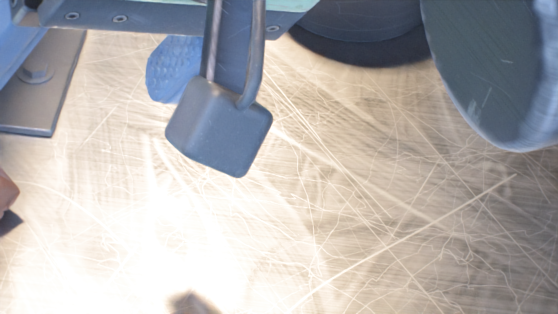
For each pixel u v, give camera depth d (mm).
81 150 617
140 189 603
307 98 646
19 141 619
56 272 569
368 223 595
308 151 623
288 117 637
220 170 377
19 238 581
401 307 565
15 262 572
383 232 592
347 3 653
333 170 615
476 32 278
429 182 613
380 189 609
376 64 664
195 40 482
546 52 257
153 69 510
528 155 627
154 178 607
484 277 578
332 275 575
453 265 581
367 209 601
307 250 583
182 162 615
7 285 563
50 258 574
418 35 680
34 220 588
